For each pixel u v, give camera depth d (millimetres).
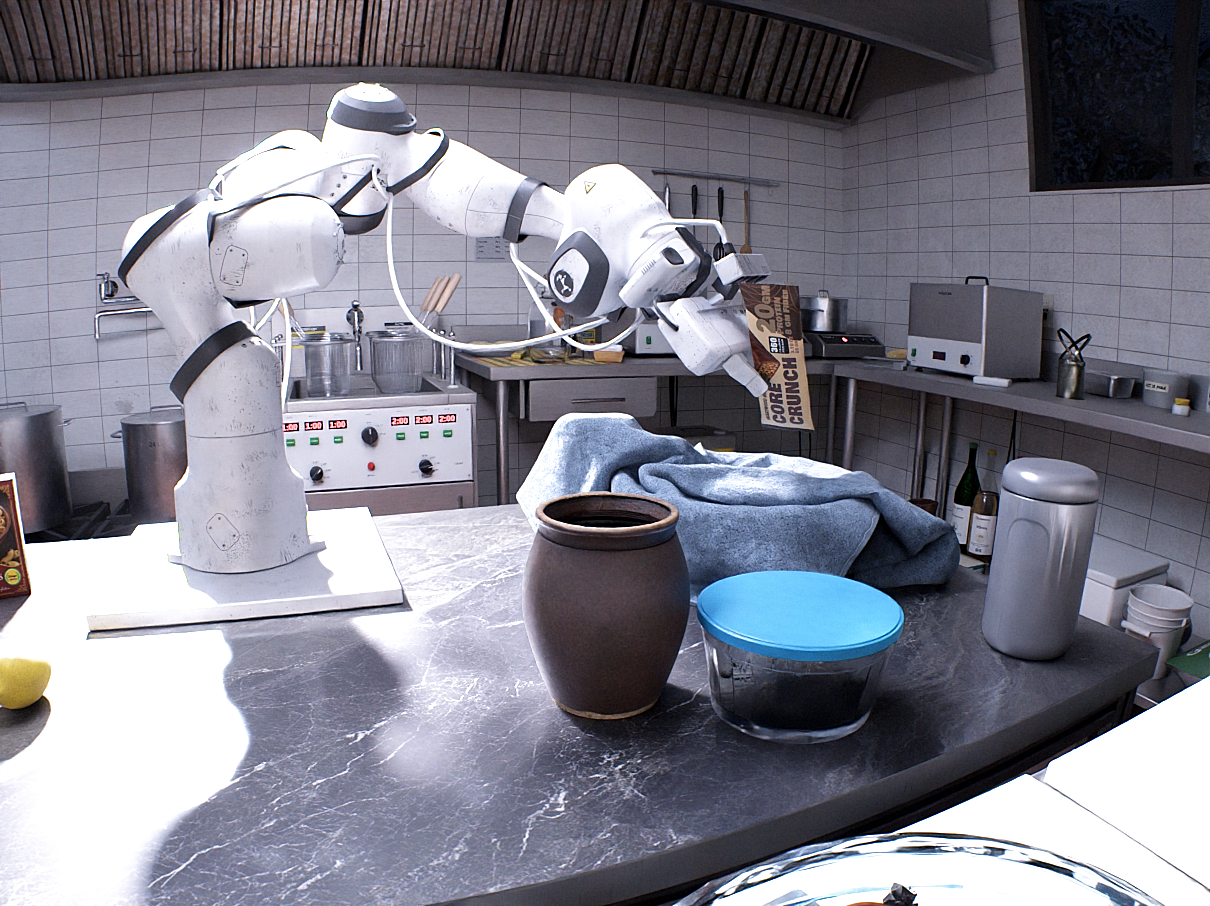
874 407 3295
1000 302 2147
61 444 2102
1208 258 1720
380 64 2481
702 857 410
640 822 424
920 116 2792
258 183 770
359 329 2488
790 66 3112
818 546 728
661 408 3245
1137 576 1735
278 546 786
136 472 2111
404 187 994
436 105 2676
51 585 724
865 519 744
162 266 697
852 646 476
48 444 2022
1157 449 1965
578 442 892
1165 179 1838
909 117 2854
